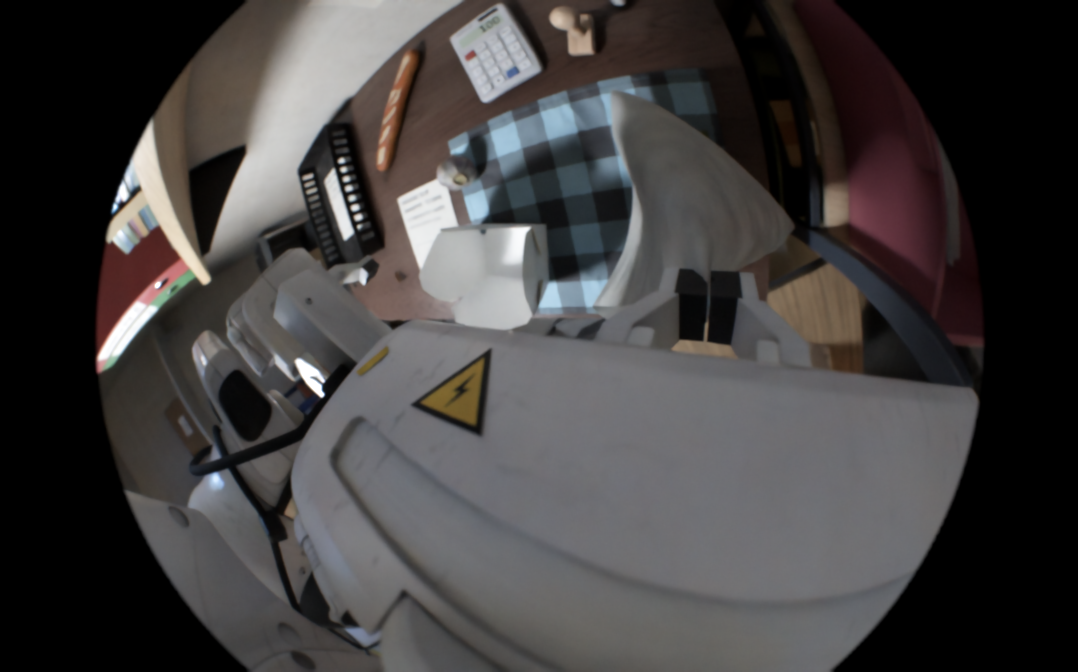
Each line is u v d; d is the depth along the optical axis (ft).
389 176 1.433
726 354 1.554
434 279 1.224
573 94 0.823
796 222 0.979
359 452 0.174
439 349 0.229
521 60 0.761
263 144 0.951
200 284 2.168
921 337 0.168
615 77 0.719
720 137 0.688
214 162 0.587
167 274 0.348
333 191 1.733
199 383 2.242
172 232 0.228
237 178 1.033
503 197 1.223
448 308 1.836
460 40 0.739
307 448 0.180
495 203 1.258
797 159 1.365
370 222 1.666
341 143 1.418
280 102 0.688
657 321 0.231
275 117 0.786
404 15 0.580
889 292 0.312
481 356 0.201
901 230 0.262
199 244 0.679
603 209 1.063
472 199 1.297
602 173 0.978
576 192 1.070
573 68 0.752
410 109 1.107
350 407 0.209
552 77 0.805
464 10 0.651
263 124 0.749
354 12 0.377
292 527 0.248
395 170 1.388
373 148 1.355
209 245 0.759
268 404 0.268
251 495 0.199
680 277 0.250
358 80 1.008
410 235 1.621
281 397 0.352
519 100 0.916
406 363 0.231
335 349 0.356
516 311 1.234
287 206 2.561
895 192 0.232
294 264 0.476
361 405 0.206
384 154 1.266
